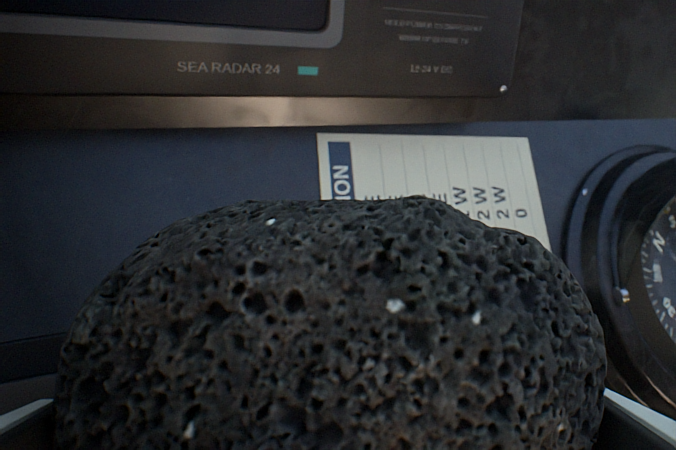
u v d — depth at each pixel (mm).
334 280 73
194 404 71
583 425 84
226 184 307
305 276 74
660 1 453
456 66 357
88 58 262
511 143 406
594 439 88
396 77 339
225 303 73
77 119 283
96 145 286
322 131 345
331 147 342
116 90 271
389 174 352
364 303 72
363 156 349
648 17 452
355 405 69
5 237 255
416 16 334
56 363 193
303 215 84
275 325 72
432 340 71
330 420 69
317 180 331
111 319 75
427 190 360
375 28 324
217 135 315
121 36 265
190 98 306
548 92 424
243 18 292
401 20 330
